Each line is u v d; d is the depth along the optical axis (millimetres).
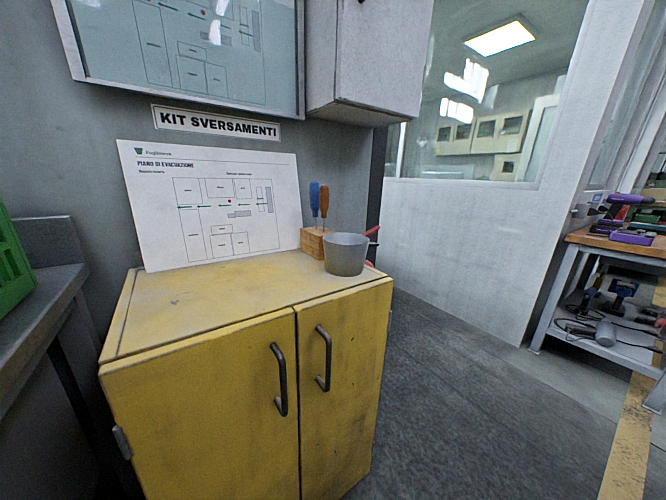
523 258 1437
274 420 468
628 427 1056
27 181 445
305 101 660
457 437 995
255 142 650
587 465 910
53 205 472
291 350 440
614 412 1124
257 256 679
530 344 1574
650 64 1620
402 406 1122
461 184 1719
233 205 636
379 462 900
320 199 638
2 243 321
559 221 1276
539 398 1185
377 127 870
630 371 1373
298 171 746
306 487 605
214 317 389
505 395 1196
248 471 468
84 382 513
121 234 545
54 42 417
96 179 496
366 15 522
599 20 1057
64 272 446
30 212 458
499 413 1103
